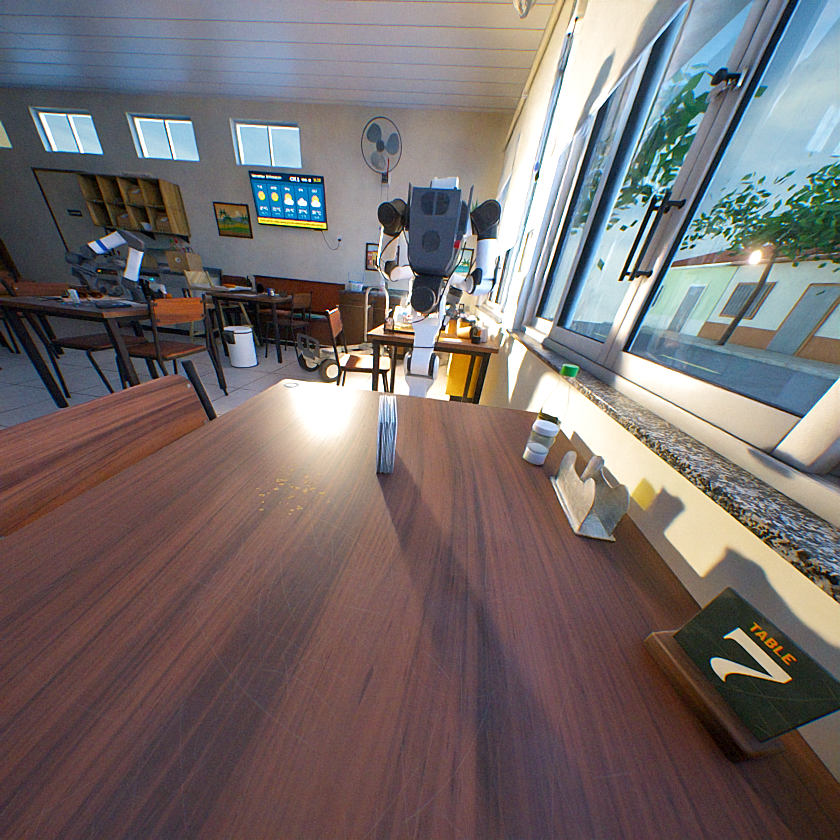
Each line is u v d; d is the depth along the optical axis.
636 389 0.594
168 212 3.612
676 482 0.424
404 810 0.176
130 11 2.187
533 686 0.238
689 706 0.234
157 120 3.469
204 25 2.248
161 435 0.586
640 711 0.230
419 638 0.262
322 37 2.249
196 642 0.244
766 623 0.203
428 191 1.105
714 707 0.220
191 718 0.203
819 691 0.178
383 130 3.164
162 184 3.489
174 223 3.709
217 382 2.645
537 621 0.285
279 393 0.749
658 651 0.259
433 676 0.238
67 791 0.171
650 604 0.313
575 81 1.038
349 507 0.403
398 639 0.260
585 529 0.399
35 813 0.164
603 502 0.417
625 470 0.535
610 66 0.768
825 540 0.266
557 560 0.354
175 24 2.266
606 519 0.403
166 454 0.473
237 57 2.560
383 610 0.282
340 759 0.192
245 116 3.269
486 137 3.076
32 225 4.198
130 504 0.372
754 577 0.312
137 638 0.243
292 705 0.214
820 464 0.311
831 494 0.290
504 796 0.185
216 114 3.296
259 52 2.473
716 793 0.194
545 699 0.231
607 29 0.825
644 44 0.608
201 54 2.566
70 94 3.393
